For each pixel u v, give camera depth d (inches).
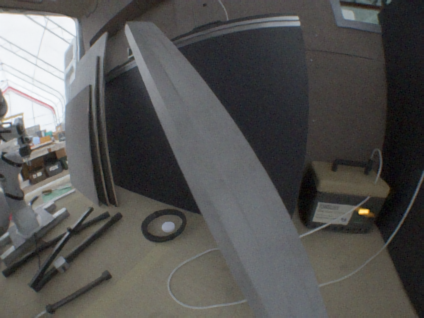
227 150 7.98
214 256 16.99
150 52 10.80
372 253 9.43
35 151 79.73
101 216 24.12
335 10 10.20
